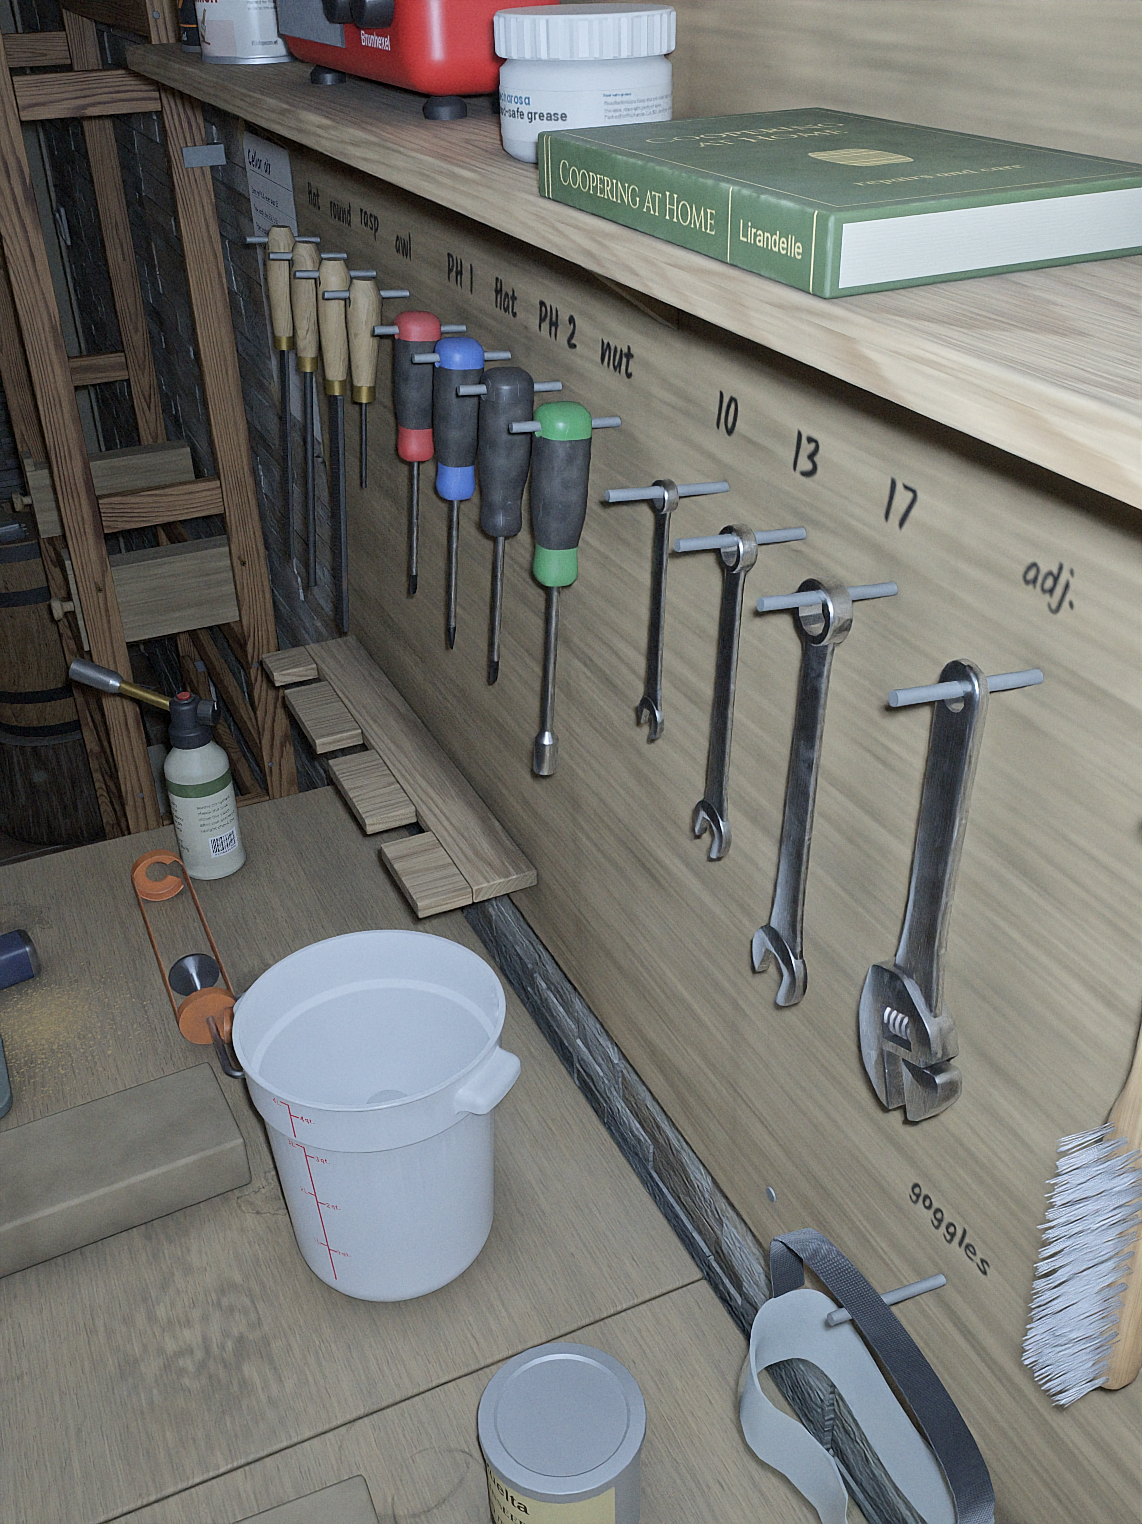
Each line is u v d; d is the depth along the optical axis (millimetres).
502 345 940
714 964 862
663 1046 971
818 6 558
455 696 1225
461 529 1106
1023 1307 641
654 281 459
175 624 2029
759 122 523
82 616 1968
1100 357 328
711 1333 1018
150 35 1594
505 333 930
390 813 1207
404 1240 1001
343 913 1456
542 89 576
